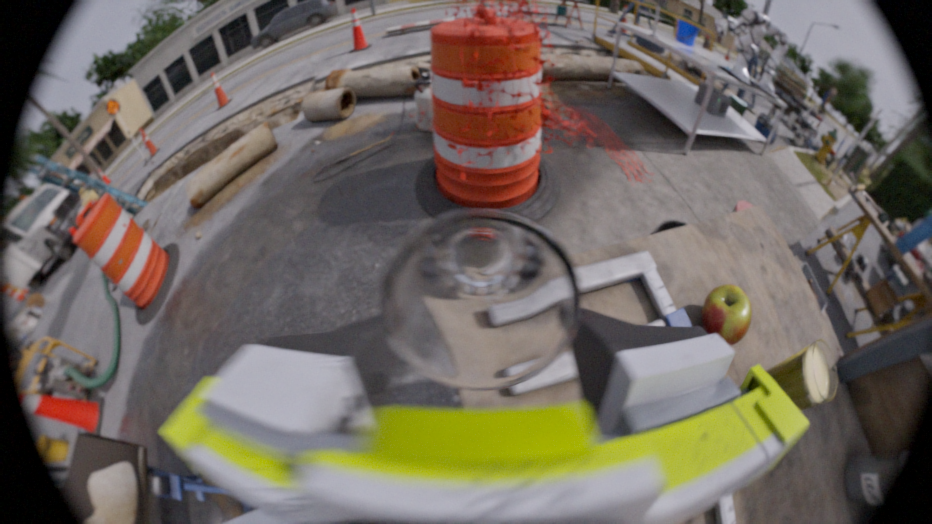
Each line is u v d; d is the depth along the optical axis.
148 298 1.186
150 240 1.243
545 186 1.602
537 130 1.287
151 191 3.165
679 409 0.055
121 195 1.646
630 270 0.315
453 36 0.869
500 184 1.400
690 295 0.309
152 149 3.547
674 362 0.059
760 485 0.139
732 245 0.351
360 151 1.976
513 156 1.294
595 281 0.310
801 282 0.295
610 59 2.568
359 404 0.075
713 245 0.353
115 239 0.820
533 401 0.258
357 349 0.079
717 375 0.059
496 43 0.868
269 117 3.583
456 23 0.938
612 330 0.085
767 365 0.233
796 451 0.142
